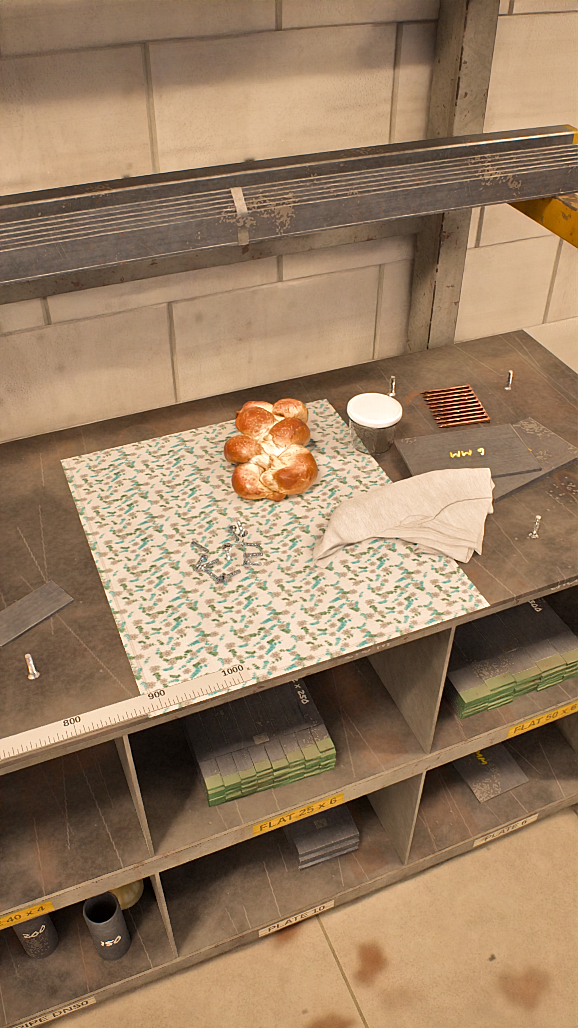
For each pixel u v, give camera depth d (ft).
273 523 3.995
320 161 3.776
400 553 3.849
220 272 4.712
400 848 5.214
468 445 4.388
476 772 5.717
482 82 4.283
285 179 3.758
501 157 3.673
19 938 4.637
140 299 4.624
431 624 3.529
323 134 4.443
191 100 4.073
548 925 5.396
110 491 4.161
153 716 3.185
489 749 5.855
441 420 4.619
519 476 4.230
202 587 3.678
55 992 4.640
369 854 5.291
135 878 4.000
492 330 5.783
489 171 3.656
